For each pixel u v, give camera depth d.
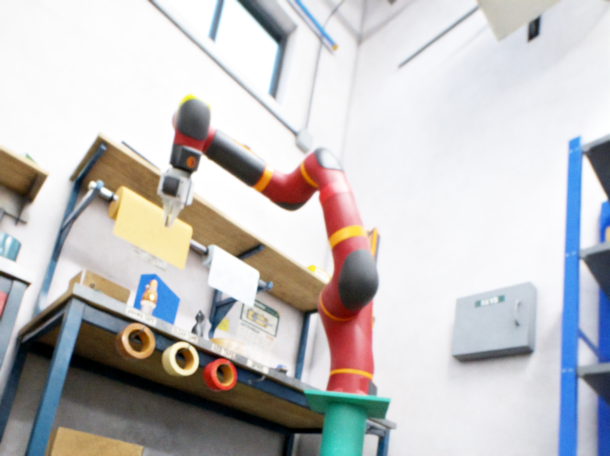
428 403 2.059
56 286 1.837
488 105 2.258
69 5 1.948
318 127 2.972
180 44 2.306
